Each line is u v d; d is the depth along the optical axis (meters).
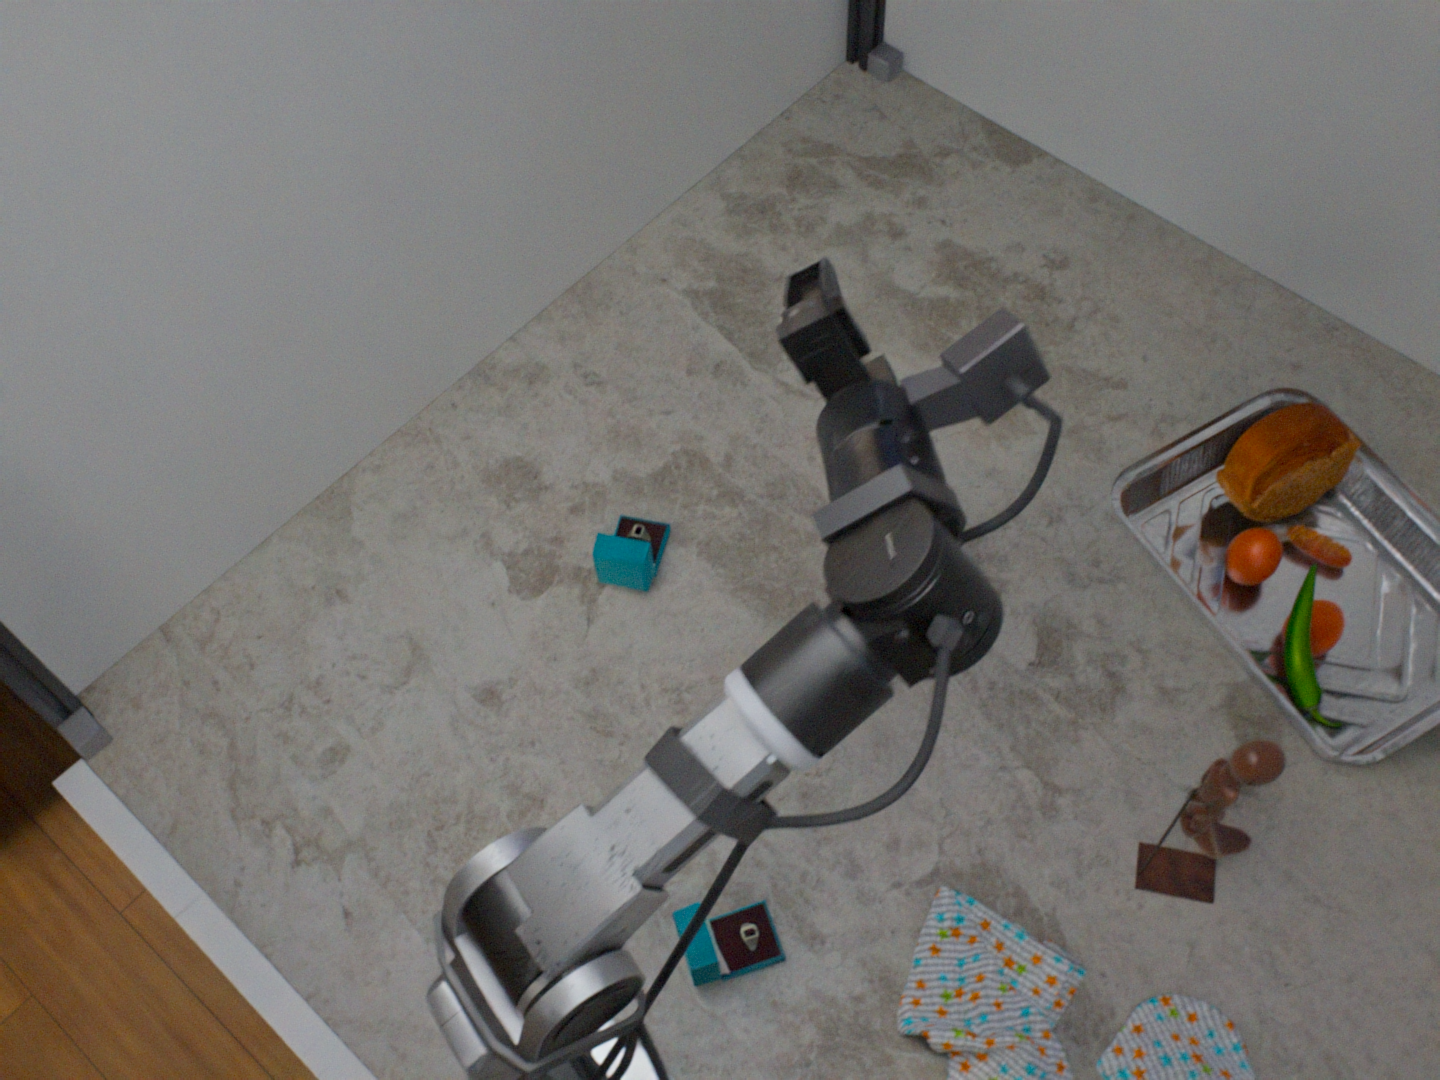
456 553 1.327
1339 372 1.386
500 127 1.256
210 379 1.168
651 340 1.442
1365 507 1.296
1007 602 1.277
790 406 1.394
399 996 1.126
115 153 0.976
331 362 1.268
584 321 1.458
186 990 1.888
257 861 1.186
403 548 1.332
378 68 1.110
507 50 1.206
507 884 0.707
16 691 1.164
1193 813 1.045
